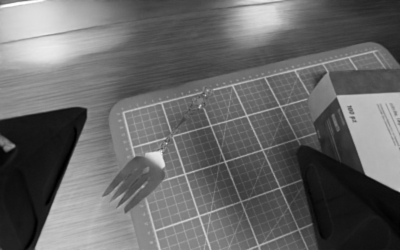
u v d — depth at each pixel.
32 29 0.385
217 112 0.360
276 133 0.352
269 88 0.383
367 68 0.414
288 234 0.298
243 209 0.307
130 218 0.297
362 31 0.455
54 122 0.087
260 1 0.457
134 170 0.318
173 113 0.354
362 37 0.448
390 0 0.500
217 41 0.418
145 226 0.292
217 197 0.311
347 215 0.083
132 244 0.286
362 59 0.422
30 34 0.391
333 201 0.091
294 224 0.303
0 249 0.056
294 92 0.383
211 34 0.424
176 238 0.289
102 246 0.283
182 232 0.292
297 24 0.449
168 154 0.330
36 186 0.071
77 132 0.100
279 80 0.390
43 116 0.090
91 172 0.316
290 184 0.324
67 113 0.097
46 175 0.077
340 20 0.462
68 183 0.309
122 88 0.369
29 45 0.391
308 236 0.299
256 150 0.340
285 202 0.314
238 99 0.371
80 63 0.383
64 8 0.371
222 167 0.327
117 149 0.328
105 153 0.328
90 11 0.387
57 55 0.386
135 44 0.404
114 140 0.333
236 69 0.397
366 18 0.471
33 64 0.377
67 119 0.092
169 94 0.367
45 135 0.077
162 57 0.397
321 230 0.095
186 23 0.430
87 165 0.320
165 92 0.368
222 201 0.310
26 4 0.349
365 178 0.097
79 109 0.104
